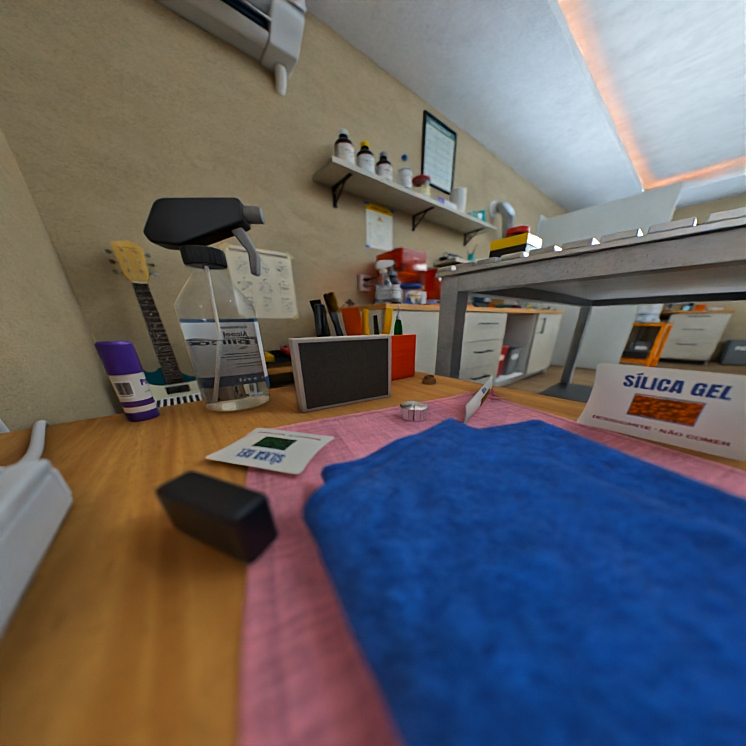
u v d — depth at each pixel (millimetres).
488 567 67
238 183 1079
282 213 1212
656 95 1664
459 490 95
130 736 55
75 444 190
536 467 107
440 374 610
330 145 1256
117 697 61
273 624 74
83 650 69
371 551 77
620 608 55
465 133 1758
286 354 1196
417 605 62
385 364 279
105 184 862
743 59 1439
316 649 68
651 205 2126
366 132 1345
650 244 313
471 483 98
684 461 155
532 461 111
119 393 222
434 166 1667
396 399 289
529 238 448
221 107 981
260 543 93
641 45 1357
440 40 1180
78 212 844
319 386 247
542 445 139
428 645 55
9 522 86
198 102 940
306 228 1297
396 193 1387
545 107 1561
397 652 56
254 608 78
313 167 1237
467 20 1103
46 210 805
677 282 675
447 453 120
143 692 61
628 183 2457
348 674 63
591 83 1428
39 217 791
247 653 68
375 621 62
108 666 66
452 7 1056
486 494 92
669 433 173
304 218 1278
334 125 1241
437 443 130
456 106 1545
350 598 70
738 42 1349
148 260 978
